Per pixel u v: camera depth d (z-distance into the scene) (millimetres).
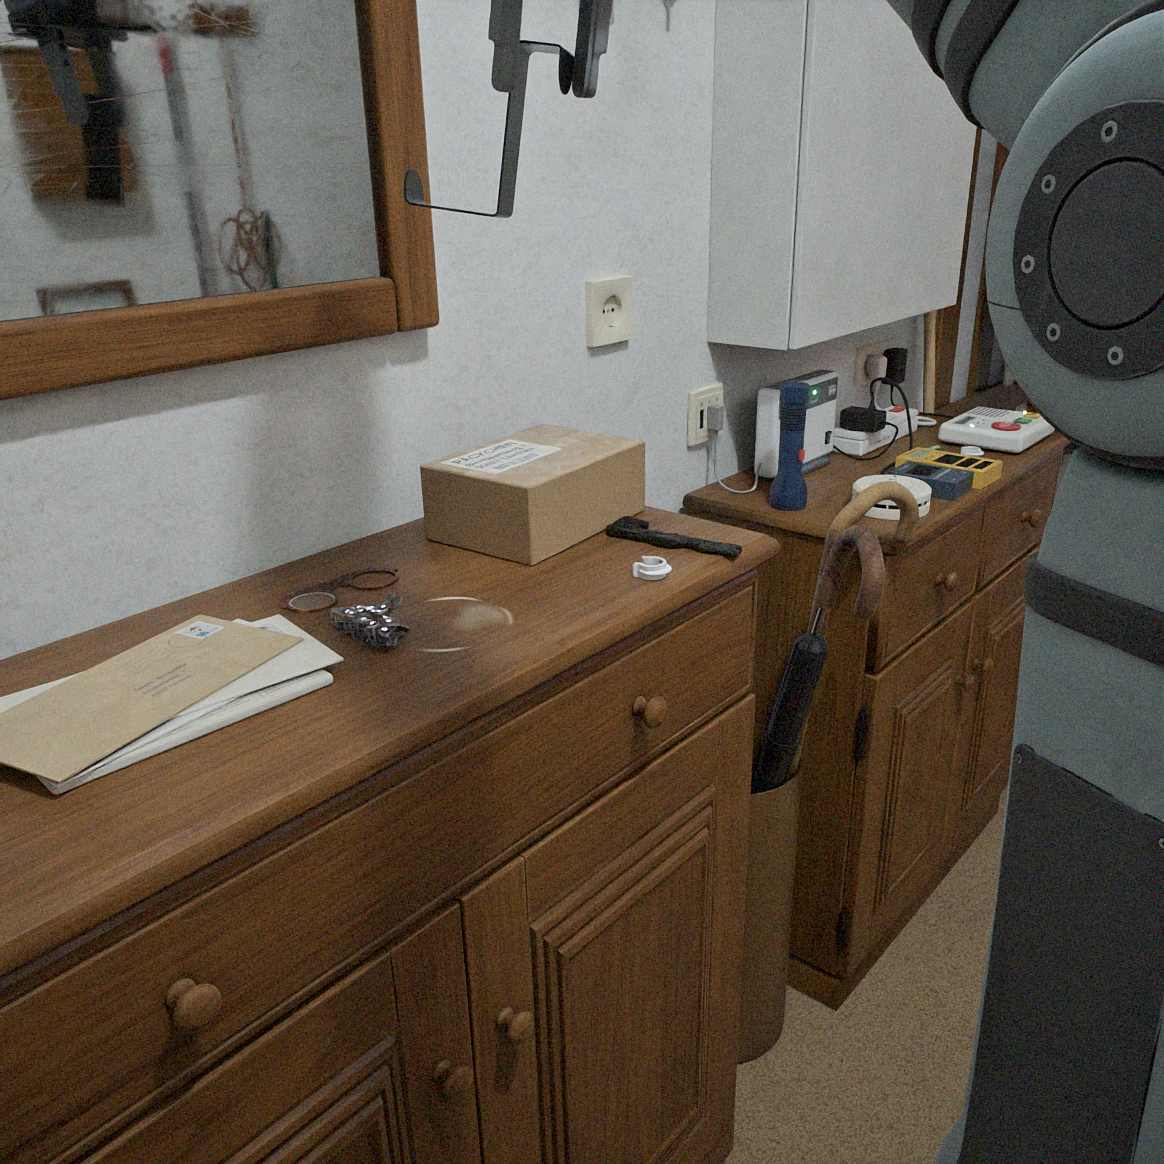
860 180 1417
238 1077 673
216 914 627
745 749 1121
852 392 1870
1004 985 376
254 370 940
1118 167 258
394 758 700
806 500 1432
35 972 546
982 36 317
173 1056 628
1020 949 365
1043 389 297
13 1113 555
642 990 1052
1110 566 301
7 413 788
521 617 867
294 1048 705
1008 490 1623
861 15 1318
